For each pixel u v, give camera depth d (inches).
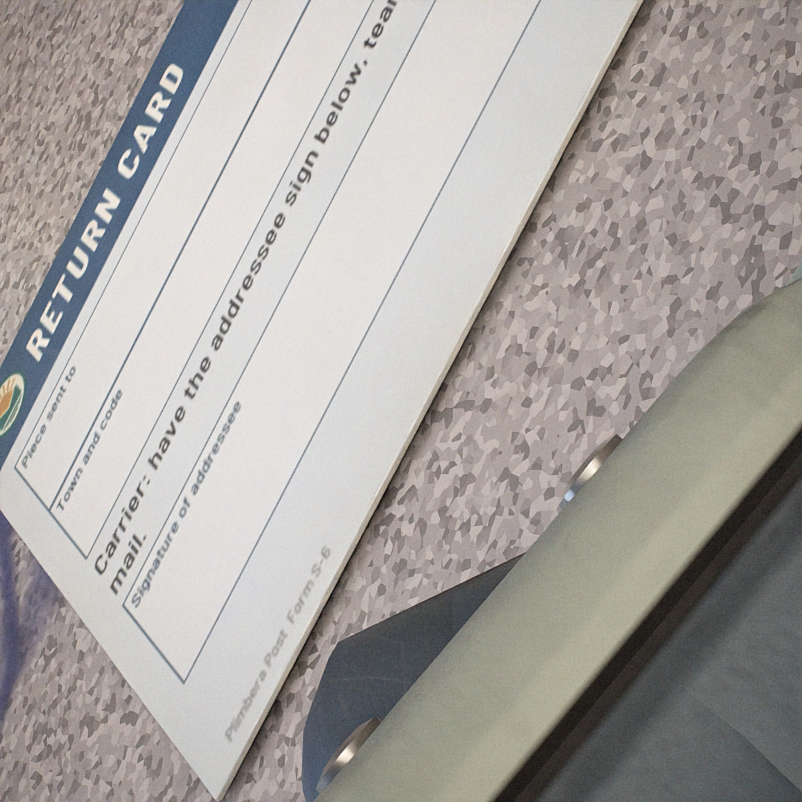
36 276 11.13
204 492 9.03
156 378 9.66
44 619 9.85
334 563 8.14
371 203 8.79
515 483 7.59
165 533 9.15
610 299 7.53
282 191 9.37
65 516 9.88
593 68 7.95
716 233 7.23
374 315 8.50
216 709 8.42
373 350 8.42
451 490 7.86
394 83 8.97
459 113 8.52
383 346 8.38
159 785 8.67
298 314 8.93
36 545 10.00
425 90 8.77
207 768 8.33
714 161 7.36
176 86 10.49
